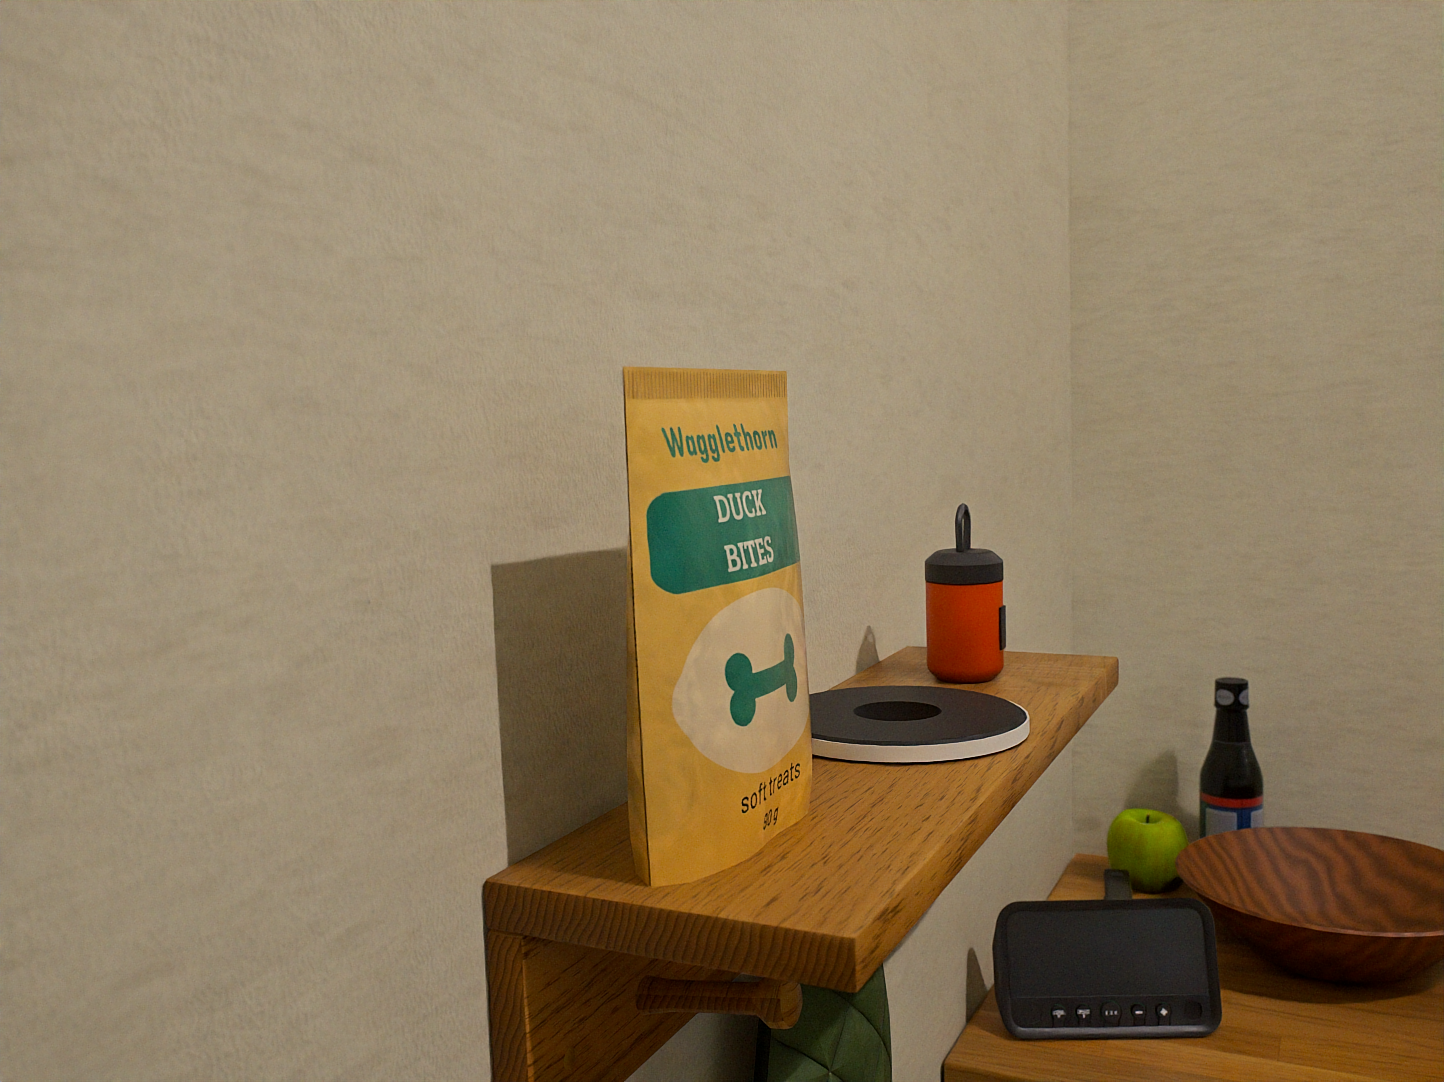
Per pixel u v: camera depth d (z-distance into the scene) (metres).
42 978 0.298
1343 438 1.218
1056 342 1.262
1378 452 1.207
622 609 0.530
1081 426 1.321
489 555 0.449
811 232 0.704
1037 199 1.182
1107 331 1.301
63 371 0.301
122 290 0.315
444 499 0.426
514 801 0.464
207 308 0.338
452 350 0.429
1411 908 1.110
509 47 0.455
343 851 0.386
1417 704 1.213
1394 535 1.208
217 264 0.341
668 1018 0.535
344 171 0.383
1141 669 1.319
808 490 0.705
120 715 0.316
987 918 1.056
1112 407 1.306
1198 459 1.276
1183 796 1.314
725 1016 0.621
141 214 0.320
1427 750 1.213
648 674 0.425
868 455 0.789
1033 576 1.187
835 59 0.732
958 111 0.952
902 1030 0.862
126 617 0.317
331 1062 0.383
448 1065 0.432
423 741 0.418
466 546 0.437
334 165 0.379
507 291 0.456
